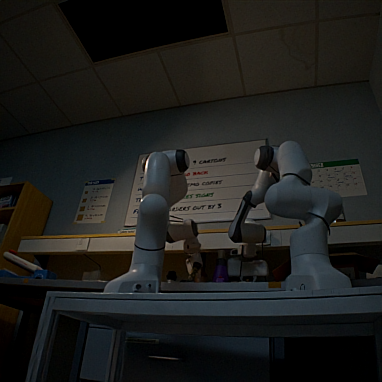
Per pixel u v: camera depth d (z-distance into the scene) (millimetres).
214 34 2223
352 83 2466
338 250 1820
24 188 2371
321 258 826
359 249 1786
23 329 2020
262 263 1467
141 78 2623
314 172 2138
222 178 2315
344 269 1138
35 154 3153
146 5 2059
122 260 2201
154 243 1054
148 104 2882
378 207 1881
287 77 2493
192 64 2466
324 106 2419
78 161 2890
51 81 2697
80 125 3180
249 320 940
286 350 1536
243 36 2213
